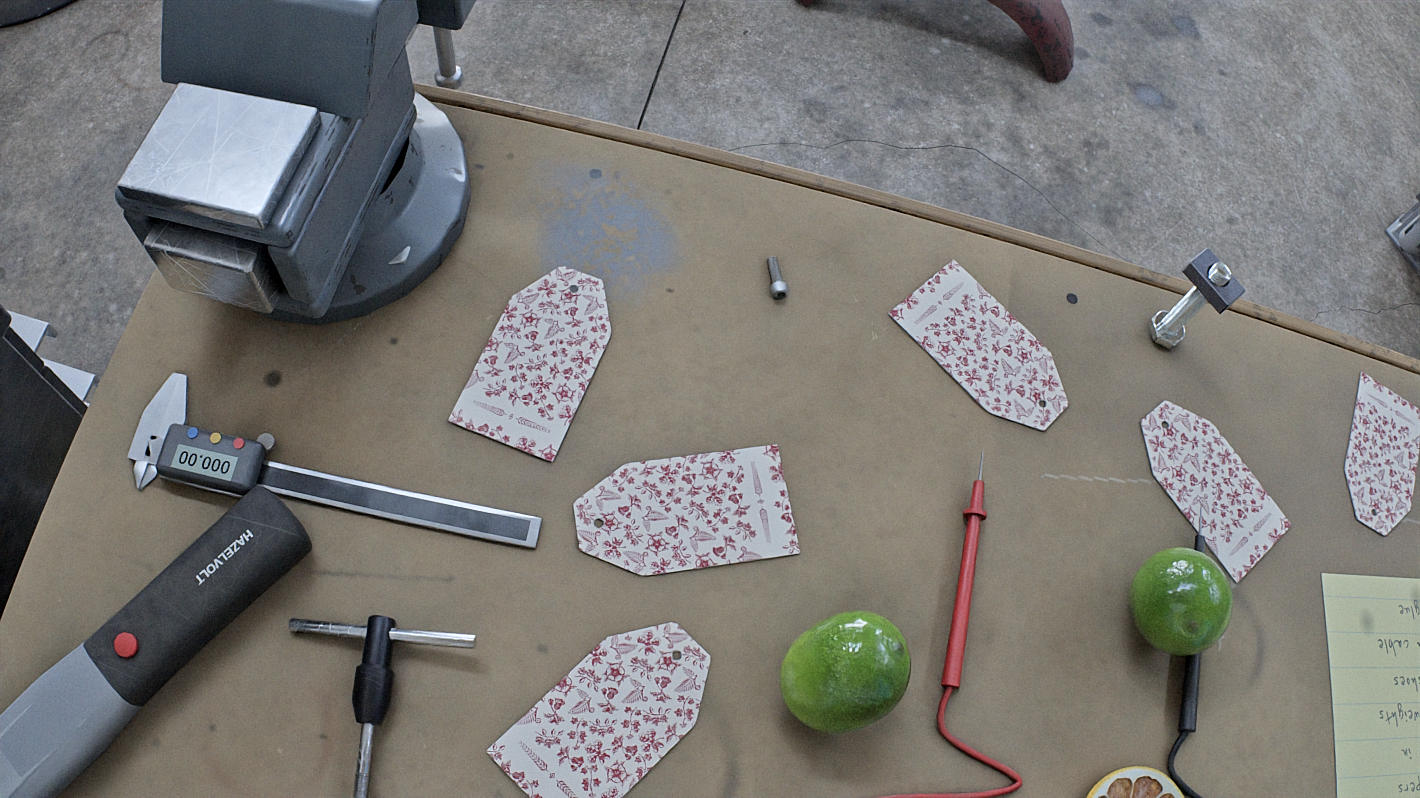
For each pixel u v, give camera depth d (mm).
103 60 1709
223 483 480
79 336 1467
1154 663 507
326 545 488
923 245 603
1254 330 607
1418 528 560
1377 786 485
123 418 502
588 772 455
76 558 466
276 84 443
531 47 1804
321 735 448
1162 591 470
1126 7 2054
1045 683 497
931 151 1797
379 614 477
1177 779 477
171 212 421
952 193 1761
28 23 1738
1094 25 2010
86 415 500
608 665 478
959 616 498
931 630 503
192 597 436
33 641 445
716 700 478
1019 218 1755
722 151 616
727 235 590
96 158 1613
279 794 434
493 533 497
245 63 439
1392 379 606
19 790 387
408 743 452
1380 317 1776
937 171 1778
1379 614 531
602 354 549
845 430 545
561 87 1769
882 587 511
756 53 1852
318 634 469
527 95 1754
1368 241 1859
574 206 588
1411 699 509
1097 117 1890
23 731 396
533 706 467
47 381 544
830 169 1752
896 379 562
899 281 590
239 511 455
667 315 563
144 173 411
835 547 517
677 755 465
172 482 491
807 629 464
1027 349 578
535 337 547
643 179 601
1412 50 2184
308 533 489
